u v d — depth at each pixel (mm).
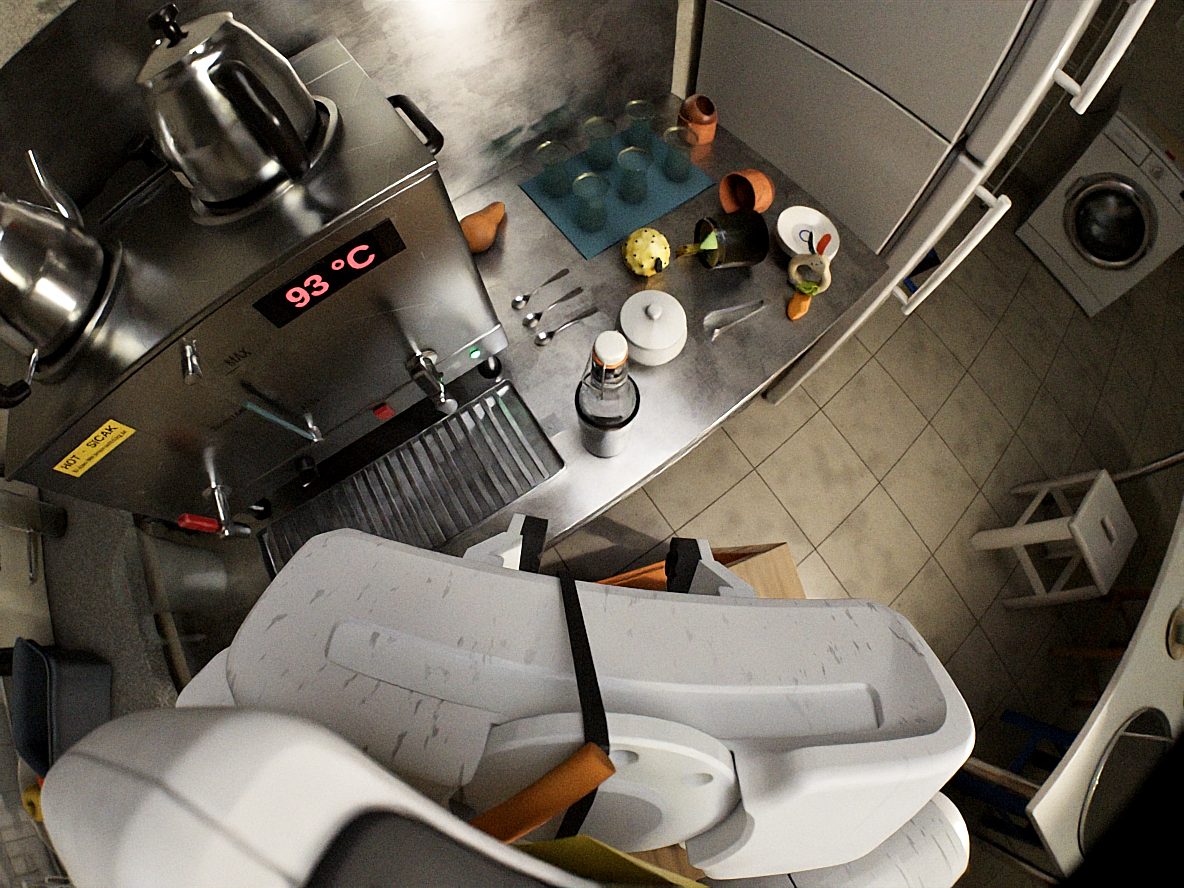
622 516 1308
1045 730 505
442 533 549
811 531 1176
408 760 64
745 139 873
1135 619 604
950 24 367
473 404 635
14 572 471
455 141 741
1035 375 1193
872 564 1081
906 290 1449
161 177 378
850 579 1078
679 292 681
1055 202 1201
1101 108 980
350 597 107
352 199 304
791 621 106
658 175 795
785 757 57
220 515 422
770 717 76
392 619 102
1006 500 1035
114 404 282
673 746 61
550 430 610
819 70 610
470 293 448
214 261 303
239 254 300
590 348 660
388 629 99
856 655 89
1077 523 623
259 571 565
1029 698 681
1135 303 1156
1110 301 1069
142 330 285
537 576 128
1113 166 864
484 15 586
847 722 70
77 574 533
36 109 319
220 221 310
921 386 1301
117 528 570
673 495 1312
